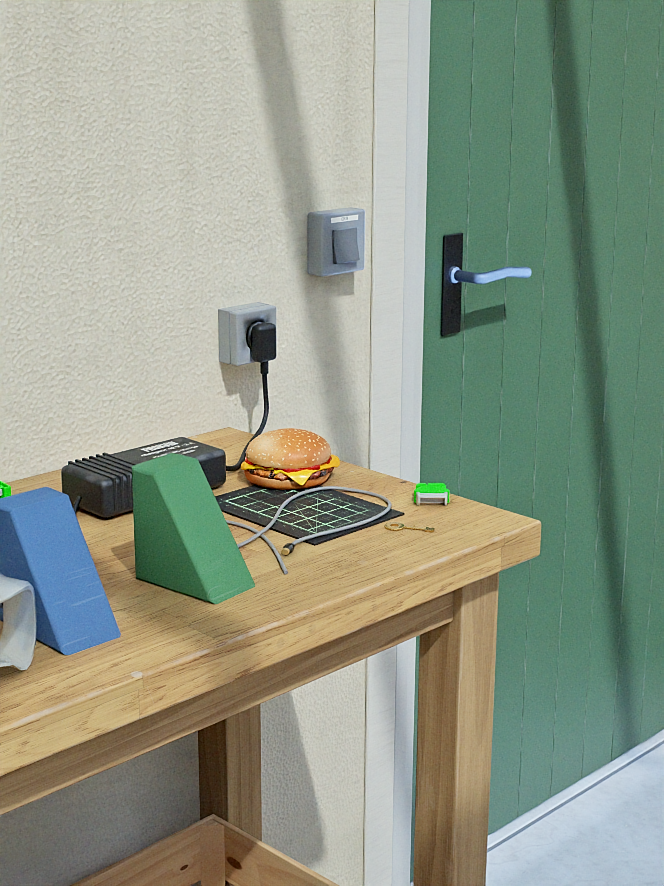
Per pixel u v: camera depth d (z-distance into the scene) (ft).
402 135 6.361
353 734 7.020
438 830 5.124
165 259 5.586
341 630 4.245
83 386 5.431
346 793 7.076
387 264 6.464
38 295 5.203
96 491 4.824
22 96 4.987
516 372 7.458
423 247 6.673
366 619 4.317
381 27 6.130
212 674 3.899
